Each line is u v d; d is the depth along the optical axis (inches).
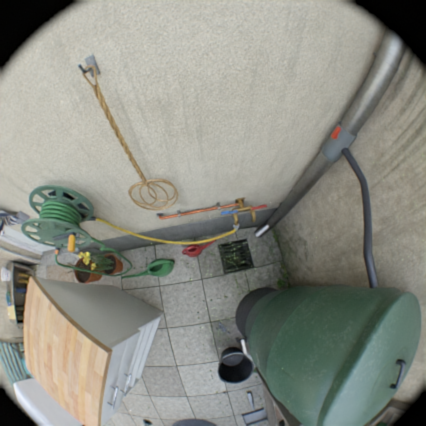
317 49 6.75
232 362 42.97
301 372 9.60
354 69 7.35
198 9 3.86
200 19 4.93
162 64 8.73
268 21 4.90
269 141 20.95
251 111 15.69
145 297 50.92
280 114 16.25
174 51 7.73
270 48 7.89
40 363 10.33
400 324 5.67
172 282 53.16
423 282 7.40
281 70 10.29
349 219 23.66
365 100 9.36
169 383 39.04
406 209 11.01
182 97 12.72
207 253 56.97
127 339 21.68
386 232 15.34
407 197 10.51
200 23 5.35
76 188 19.96
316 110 15.24
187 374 41.00
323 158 21.75
